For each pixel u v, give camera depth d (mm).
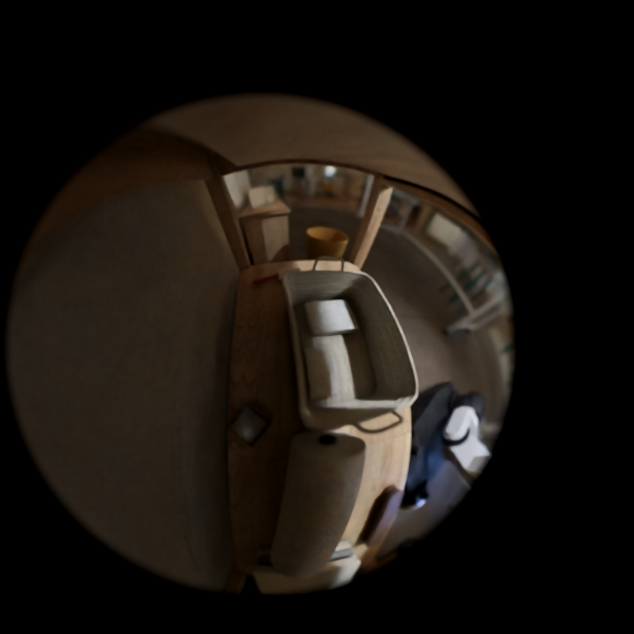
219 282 493
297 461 161
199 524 124
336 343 343
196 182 205
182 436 225
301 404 191
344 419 174
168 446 177
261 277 477
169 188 130
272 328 411
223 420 448
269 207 577
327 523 66
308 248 626
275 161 139
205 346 388
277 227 656
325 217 1396
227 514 257
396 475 134
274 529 143
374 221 240
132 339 149
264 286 493
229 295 609
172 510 98
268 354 381
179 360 267
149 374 179
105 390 94
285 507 126
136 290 149
